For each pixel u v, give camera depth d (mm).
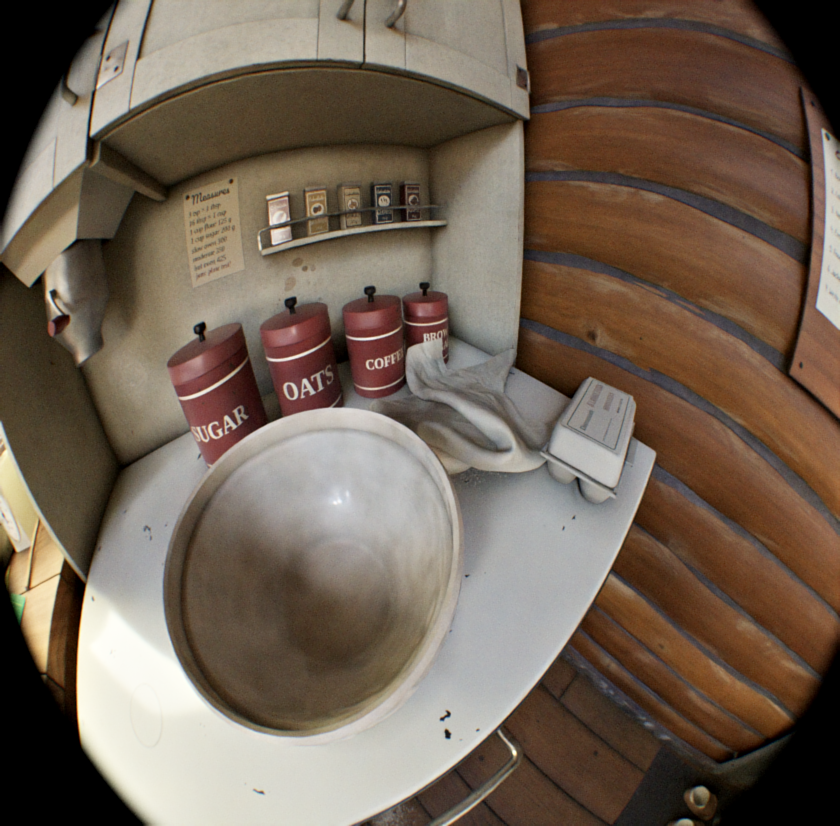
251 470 209
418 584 184
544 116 334
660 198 243
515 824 237
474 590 214
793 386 113
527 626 181
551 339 506
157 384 340
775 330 132
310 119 278
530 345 550
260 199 378
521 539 251
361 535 242
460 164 488
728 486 231
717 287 206
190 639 80
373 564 228
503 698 137
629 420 271
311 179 425
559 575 213
